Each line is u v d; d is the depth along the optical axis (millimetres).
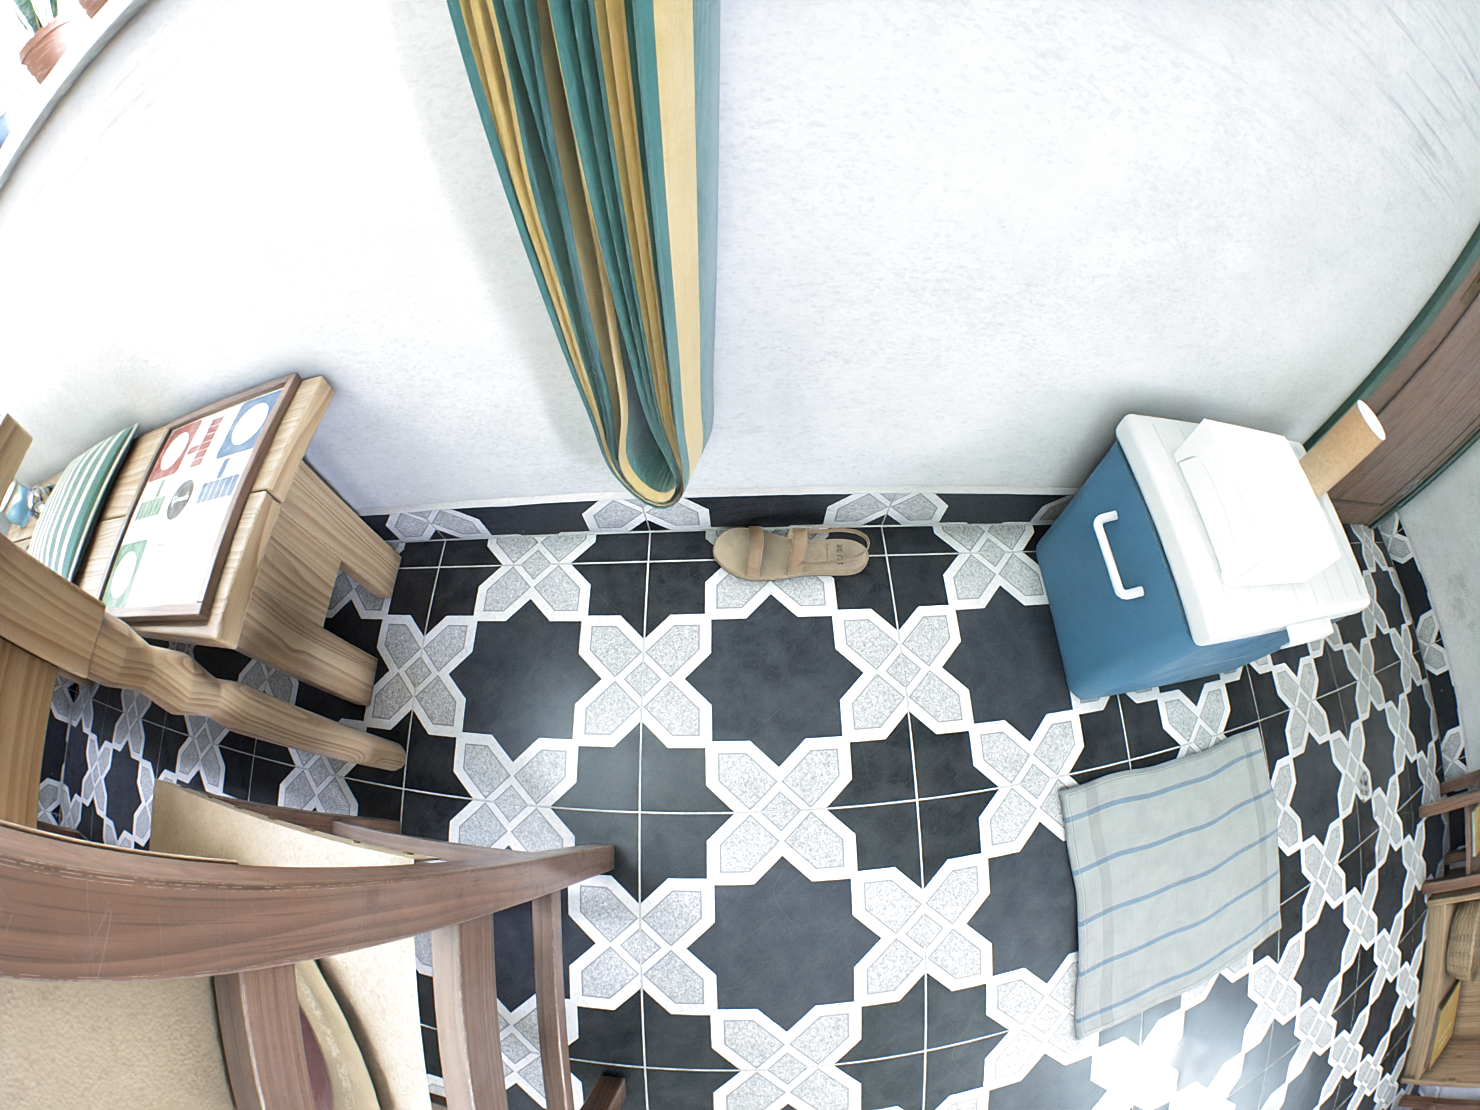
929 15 238
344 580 882
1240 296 412
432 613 850
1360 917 424
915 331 543
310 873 169
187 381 473
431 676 796
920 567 878
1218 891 559
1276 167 248
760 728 761
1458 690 509
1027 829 669
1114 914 578
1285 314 409
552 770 731
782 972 593
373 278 428
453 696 781
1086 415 650
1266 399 558
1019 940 588
